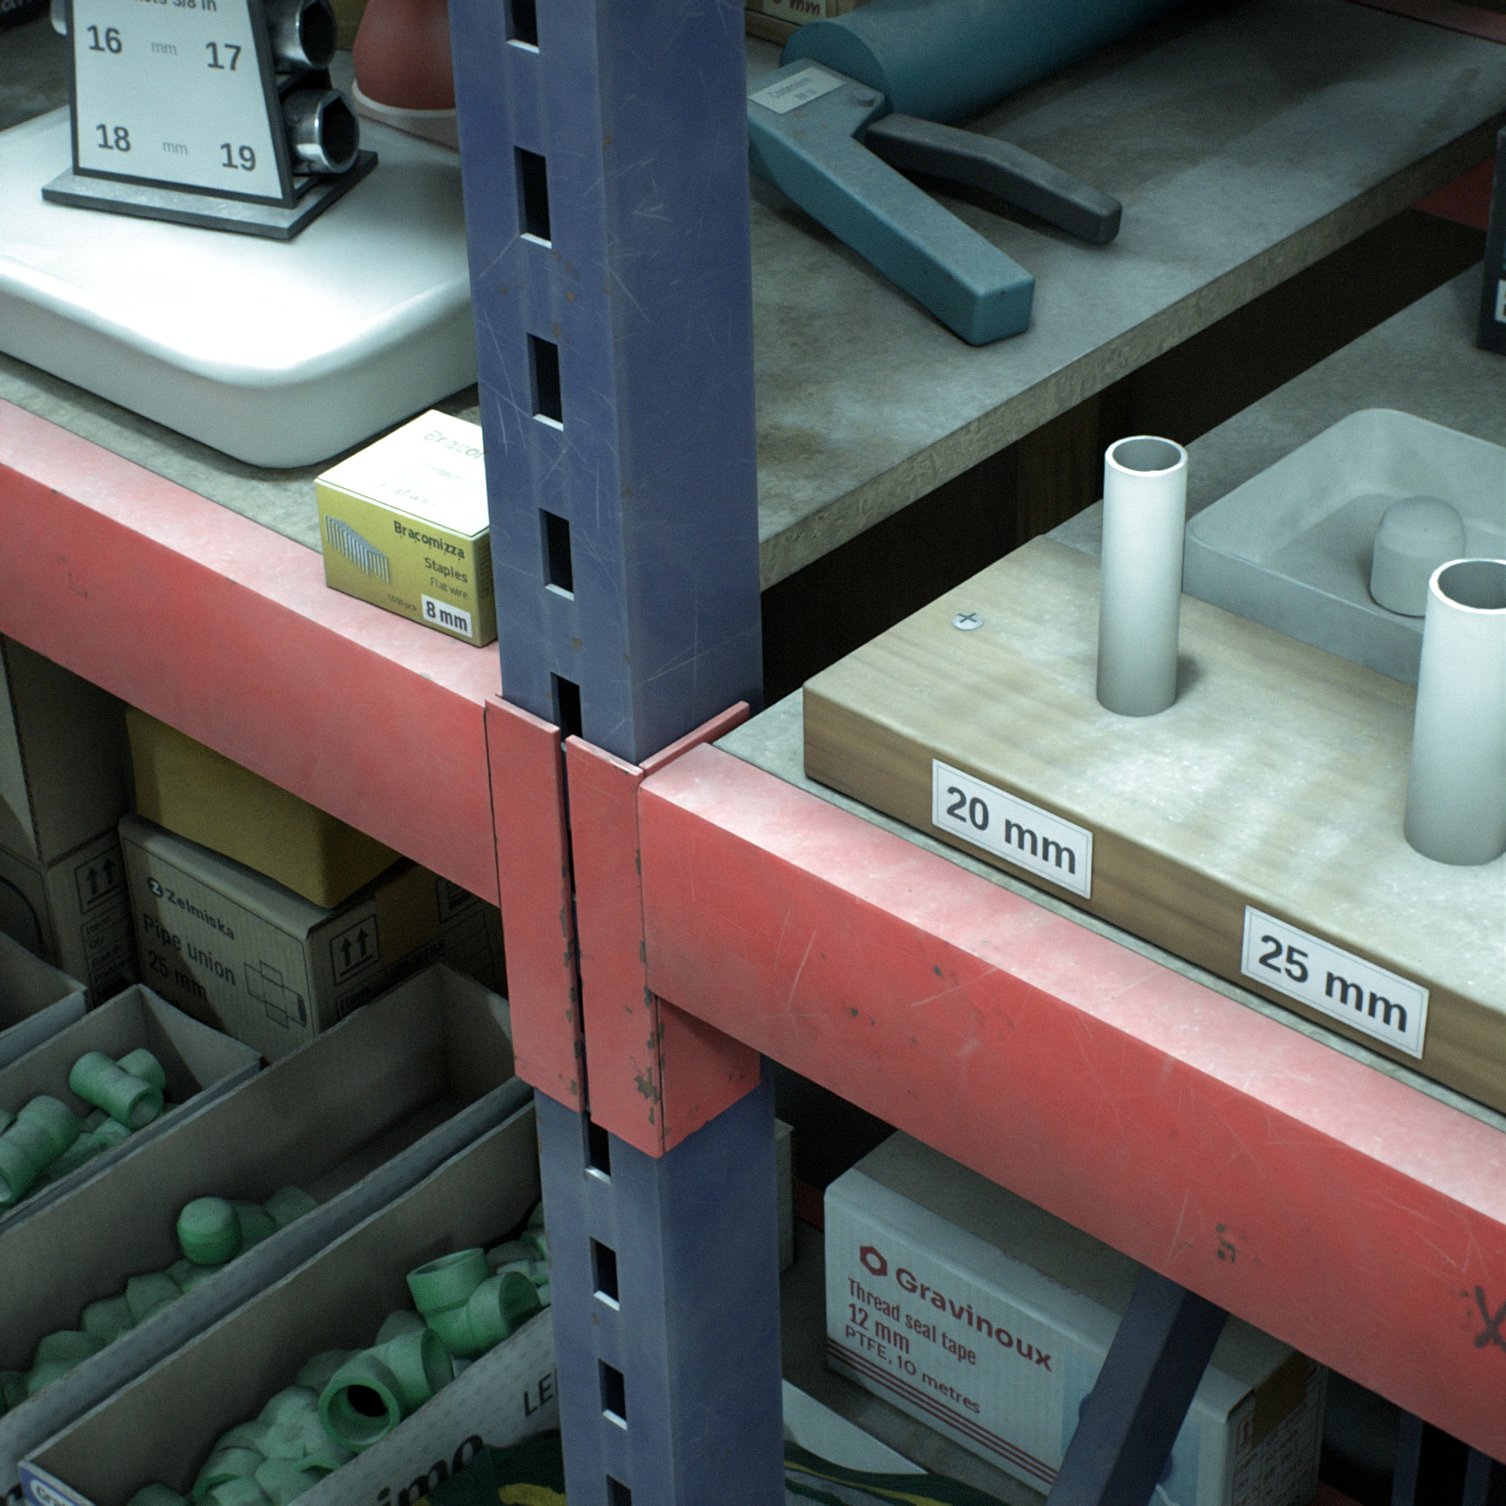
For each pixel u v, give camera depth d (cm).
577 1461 106.6
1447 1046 76.0
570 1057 95.7
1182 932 80.4
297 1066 192.4
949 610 88.8
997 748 83.4
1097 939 81.7
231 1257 186.6
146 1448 173.2
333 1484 165.2
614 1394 107.6
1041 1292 170.2
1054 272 112.3
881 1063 85.8
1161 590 82.4
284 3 103.8
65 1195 182.2
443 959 198.8
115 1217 185.5
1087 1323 168.2
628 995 92.3
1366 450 98.5
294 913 193.6
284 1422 173.6
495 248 82.7
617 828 89.2
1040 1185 83.5
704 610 87.9
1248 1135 77.3
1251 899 78.3
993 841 83.6
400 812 96.2
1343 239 117.2
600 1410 104.2
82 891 204.7
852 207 110.9
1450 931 76.7
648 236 80.7
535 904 93.5
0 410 106.0
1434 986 75.4
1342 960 77.0
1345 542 96.7
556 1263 102.1
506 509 87.1
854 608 209.0
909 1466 172.4
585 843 90.5
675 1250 98.2
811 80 116.4
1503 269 105.0
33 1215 181.0
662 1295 98.7
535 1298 176.9
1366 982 76.8
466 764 92.8
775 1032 88.3
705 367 84.2
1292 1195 77.2
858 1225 176.3
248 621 97.4
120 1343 172.6
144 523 99.8
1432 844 78.8
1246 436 102.6
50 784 199.8
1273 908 77.9
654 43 78.4
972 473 196.6
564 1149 98.9
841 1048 86.7
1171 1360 130.7
